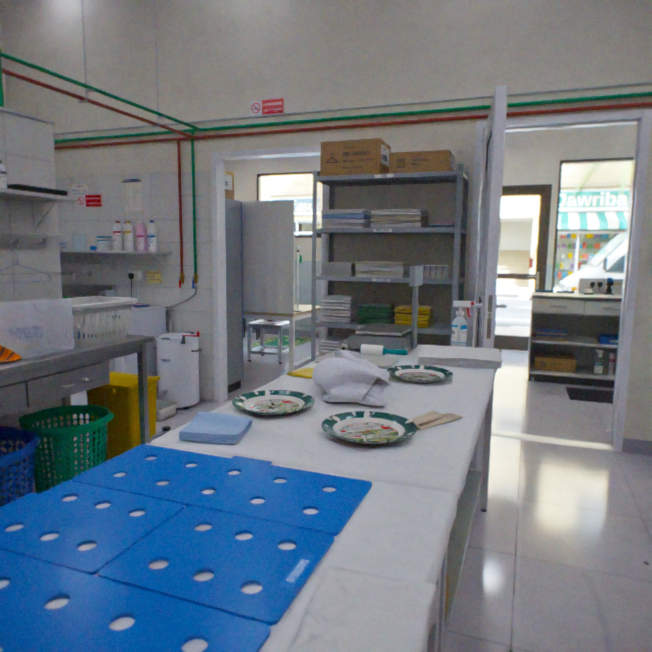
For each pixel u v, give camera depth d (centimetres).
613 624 195.3
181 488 107.7
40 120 283.8
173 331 485.5
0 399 205.3
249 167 850.8
